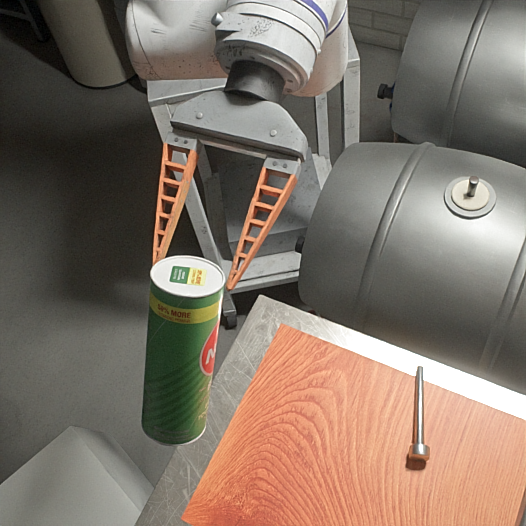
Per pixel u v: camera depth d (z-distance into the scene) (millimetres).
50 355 1999
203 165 1949
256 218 1776
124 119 2485
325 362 914
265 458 855
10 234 2261
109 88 2580
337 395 888
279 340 940
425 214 1064
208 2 724
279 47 581
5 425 1898
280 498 827
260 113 598
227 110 605
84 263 2161
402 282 1072
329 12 617
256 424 880
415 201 1077
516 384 1100
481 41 1284
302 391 897
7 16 2903
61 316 2066
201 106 611
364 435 856
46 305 2094
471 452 829
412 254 1060
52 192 2338
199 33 725
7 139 2503
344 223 1119
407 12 2344
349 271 1119
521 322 1021
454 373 886
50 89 2621
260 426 878
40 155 2439
